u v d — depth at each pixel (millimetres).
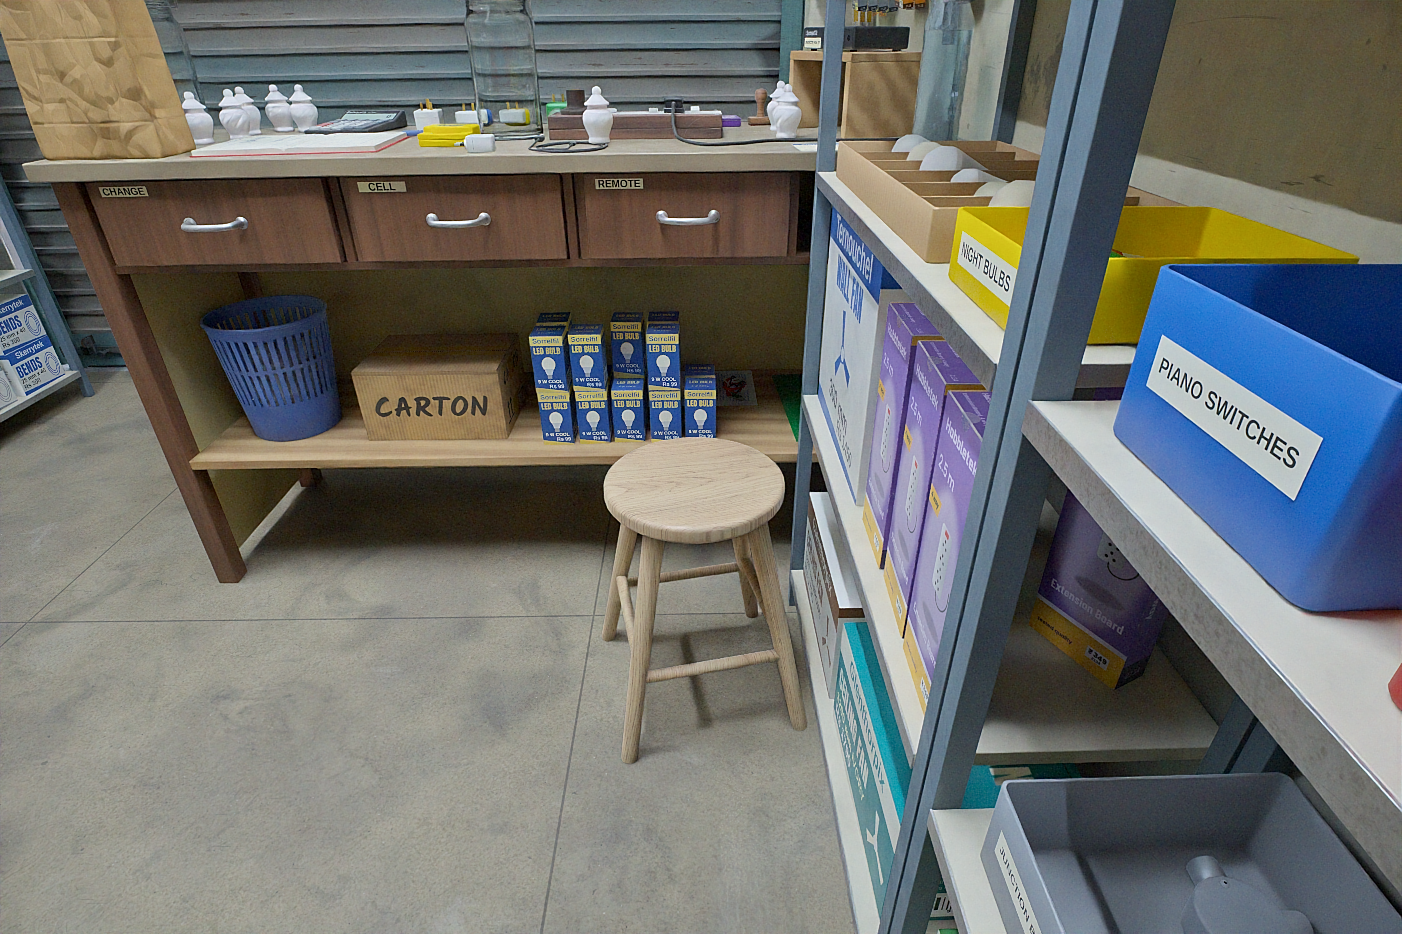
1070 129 387
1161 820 574
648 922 1035
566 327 1506
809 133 1443
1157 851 589
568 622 1570
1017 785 548
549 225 1285
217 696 1394
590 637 1530
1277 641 260
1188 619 292
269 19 2254
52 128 1201
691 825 1164
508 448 1561
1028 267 434
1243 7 655
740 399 1747
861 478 1011
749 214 1282
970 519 533
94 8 1115
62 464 2165
